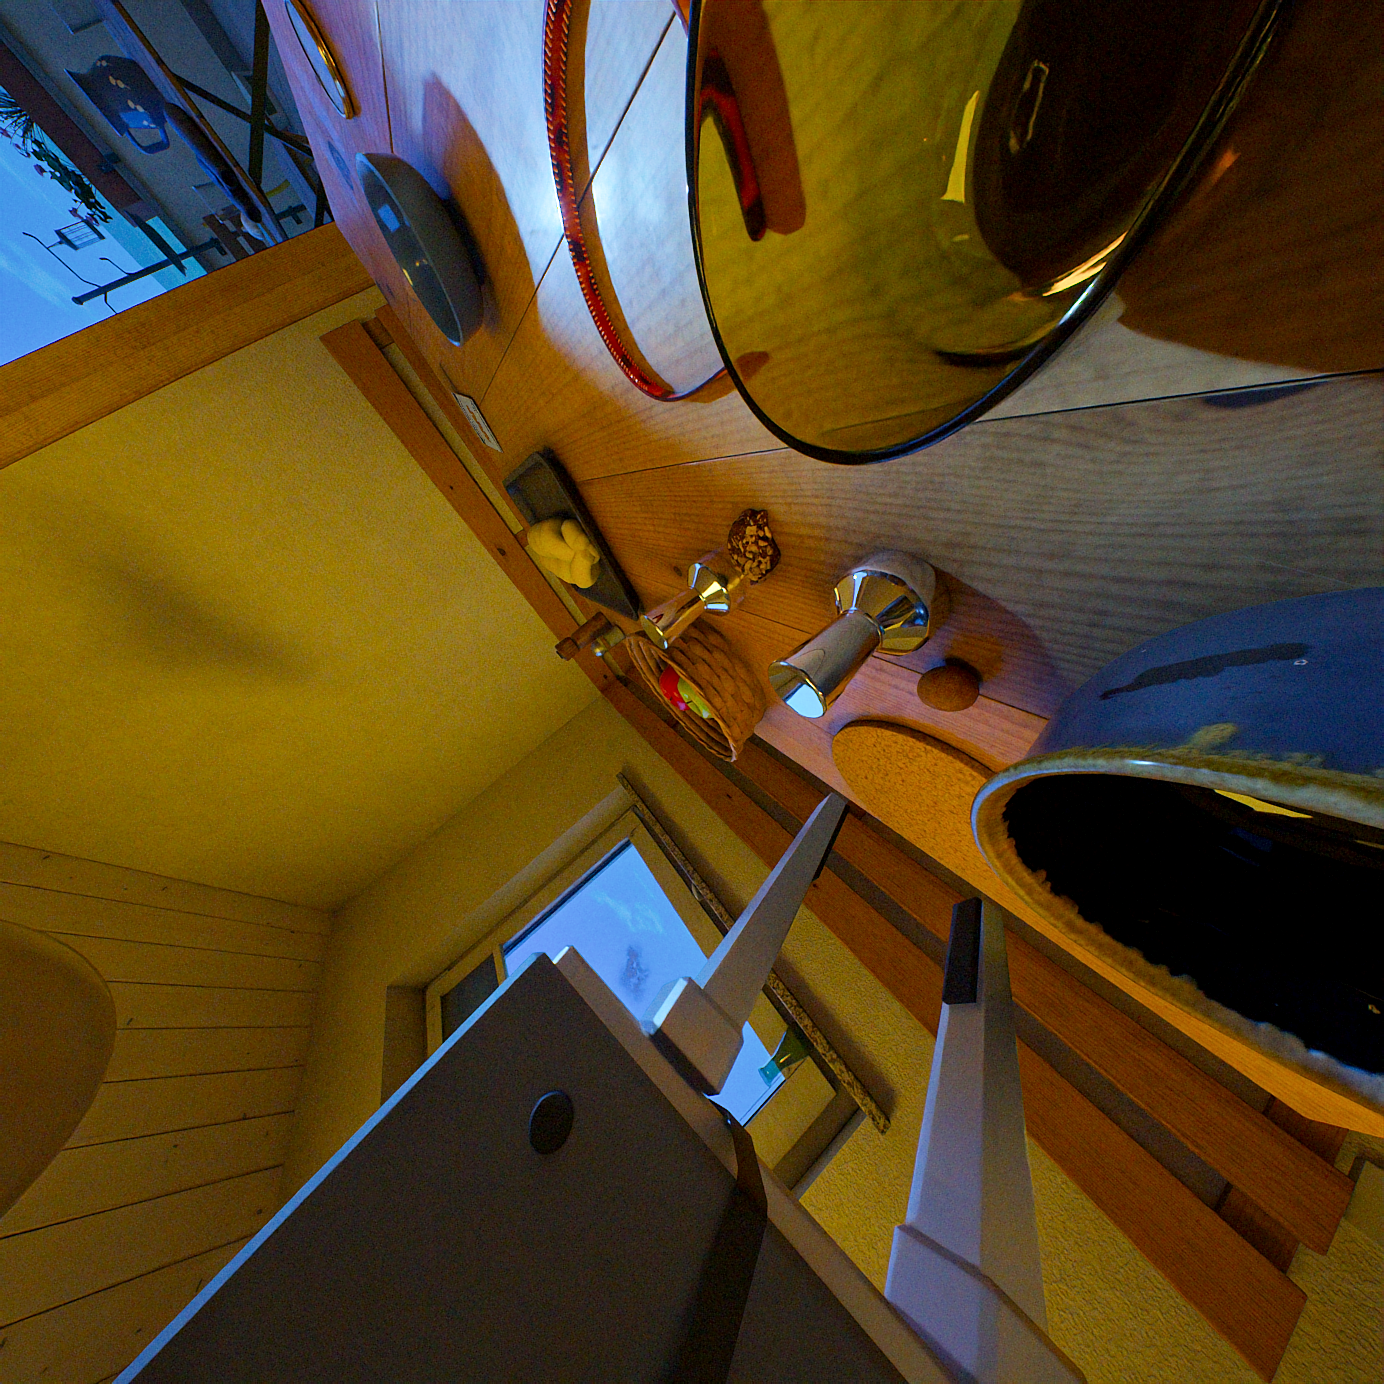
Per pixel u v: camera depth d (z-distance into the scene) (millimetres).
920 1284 54
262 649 957
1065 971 549
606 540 473
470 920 1163
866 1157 527
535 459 407
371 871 1439
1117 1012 500
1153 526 95
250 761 1052
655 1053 62
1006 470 113
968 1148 62
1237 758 55
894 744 257
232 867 1147
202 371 704
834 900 751
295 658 1007
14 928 327
